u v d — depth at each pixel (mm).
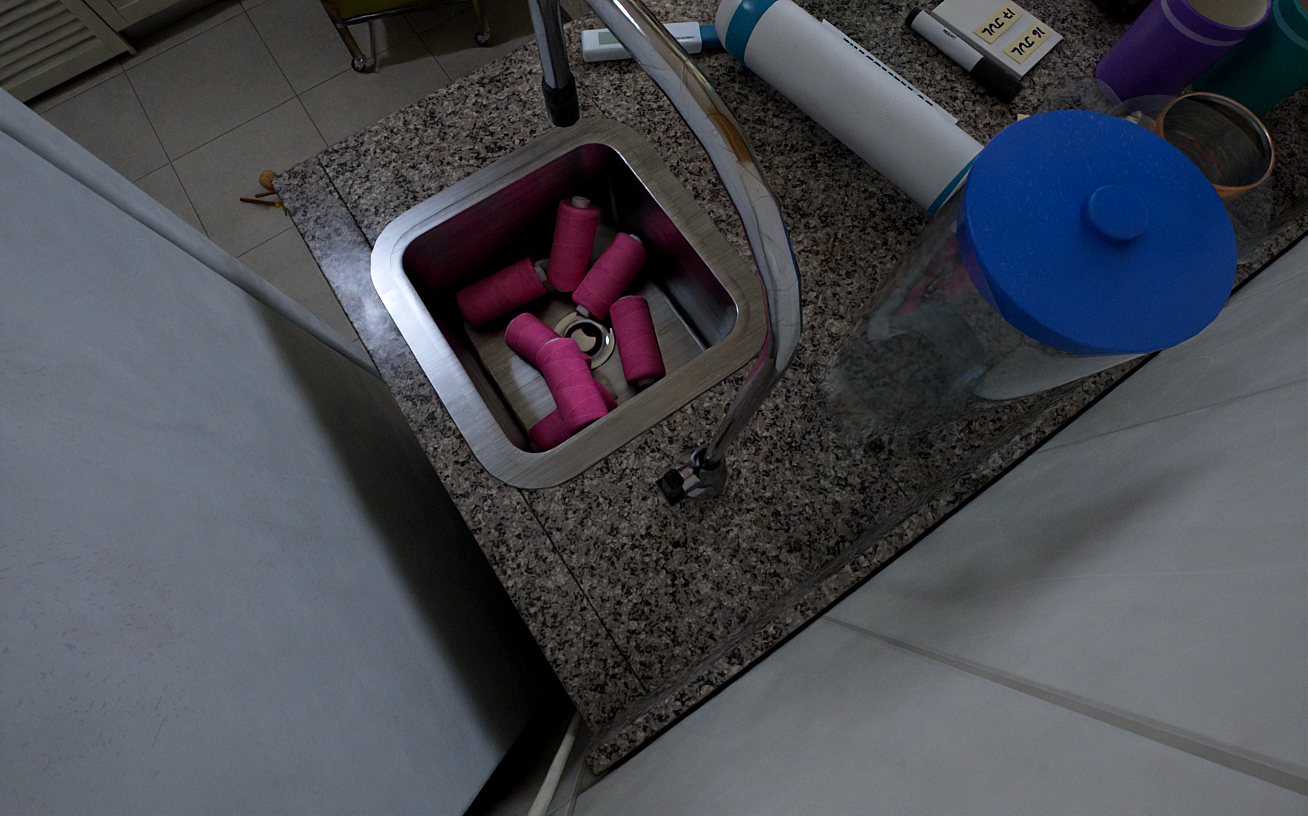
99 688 185
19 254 272
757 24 469
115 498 239
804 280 482
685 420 451
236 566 286
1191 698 125
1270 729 107
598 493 436
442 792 331
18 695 162
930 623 253
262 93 1577
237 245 1453
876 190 505
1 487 195
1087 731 137
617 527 429
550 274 588
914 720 191
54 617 185
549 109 214
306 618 314
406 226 493
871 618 308
